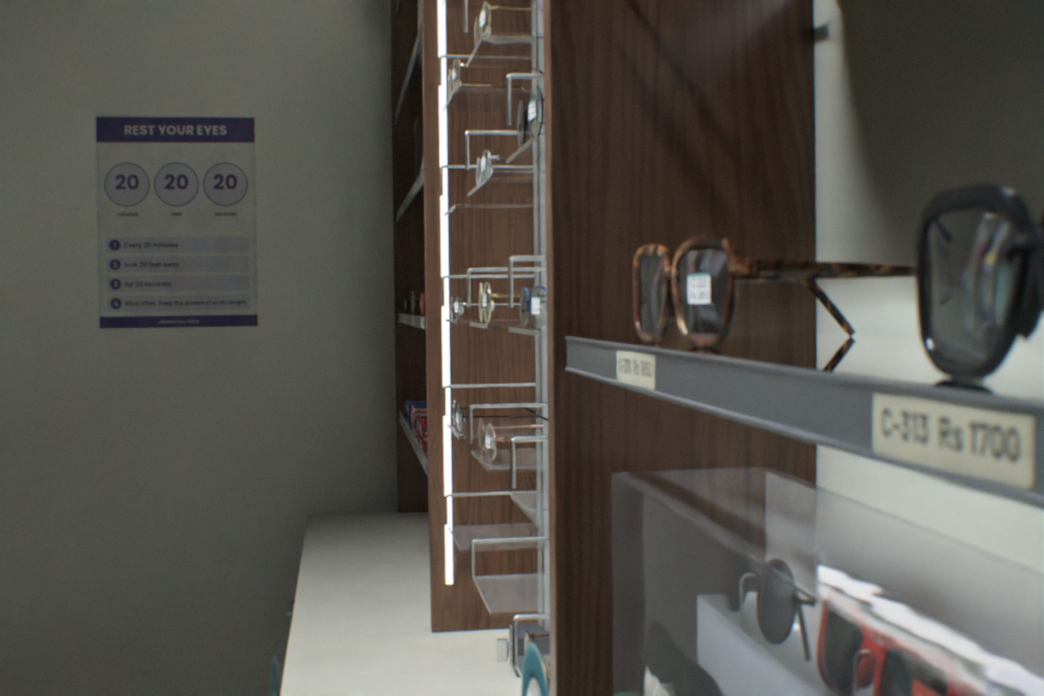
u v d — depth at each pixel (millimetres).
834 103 752
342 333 3066
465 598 1892
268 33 3012
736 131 775
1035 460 241
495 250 1880
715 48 771
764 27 775
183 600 3027
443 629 1888
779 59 777
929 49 628
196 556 3028
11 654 2966
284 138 3027
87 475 2980
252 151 3013
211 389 3020
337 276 3059
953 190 316
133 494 2999
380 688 1613
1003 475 253
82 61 2944
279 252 3035
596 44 759
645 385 555
